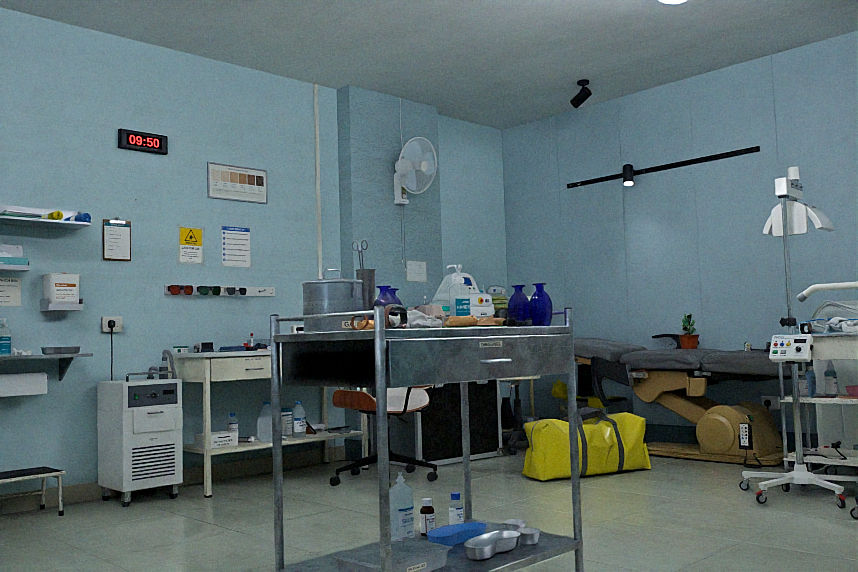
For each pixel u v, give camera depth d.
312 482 4.781
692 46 5.220
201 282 5.003
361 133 5.811
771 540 3.134
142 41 4.835
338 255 5.773
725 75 5.654
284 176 5.495
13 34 4.331
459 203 6.706
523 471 4.711
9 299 4.222
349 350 1.937
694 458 5.120
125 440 4.197
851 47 5.056
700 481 4.413
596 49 5.219
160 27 4.633
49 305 4.224
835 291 5.090
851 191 5.036
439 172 6.350
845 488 4.096
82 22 4.527
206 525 3.719
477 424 5.462
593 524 3.493
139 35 4.741
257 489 4.607
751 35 5.059
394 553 2.030
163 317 4.812
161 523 3.792
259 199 5.335
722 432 4.969
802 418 5.218
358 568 1.958
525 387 6.893
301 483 4.759
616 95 6.239
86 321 4.493
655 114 6.048
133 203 4.733
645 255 6.081
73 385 4.419
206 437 4.416
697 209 5.783
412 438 5.178
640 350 5.802
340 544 3.288
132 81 4.782
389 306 1.931
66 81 4.511
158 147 4.831
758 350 5.091
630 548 3.083
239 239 5.214
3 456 4.149
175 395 4.405
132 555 3.219
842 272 5.063
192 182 5.009
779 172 5.364
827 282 5.126
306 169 5.629
